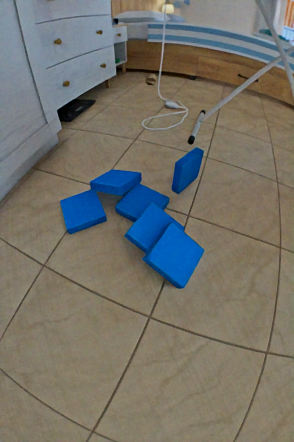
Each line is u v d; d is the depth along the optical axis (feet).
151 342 1.380
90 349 1.352
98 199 2.093
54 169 2.586
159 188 2.298
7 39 1.283
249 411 0.944
